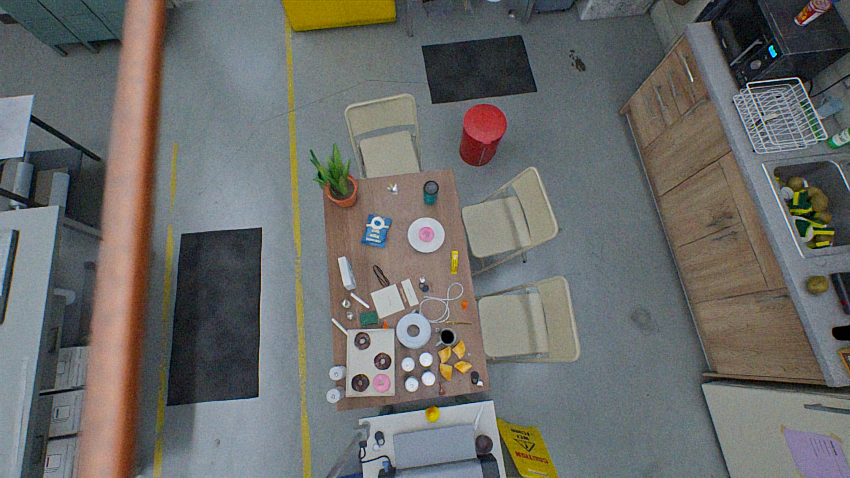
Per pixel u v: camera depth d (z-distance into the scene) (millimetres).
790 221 1977
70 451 2217
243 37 3421
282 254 2858
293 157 3086
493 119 2720
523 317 2295
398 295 2034
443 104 3232
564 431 2526
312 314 2734
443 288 2046
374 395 1839
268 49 3385
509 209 2490
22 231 2002
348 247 2109
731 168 2203
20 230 2004
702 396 2589
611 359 2655
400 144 2622
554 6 3382
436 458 1659
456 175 3046
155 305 2749
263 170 3053
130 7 115
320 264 2838
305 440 2505
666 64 2604
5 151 2136
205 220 2932
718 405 2439
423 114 3203
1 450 1713
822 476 1845
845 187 2046
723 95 2195
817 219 2126
